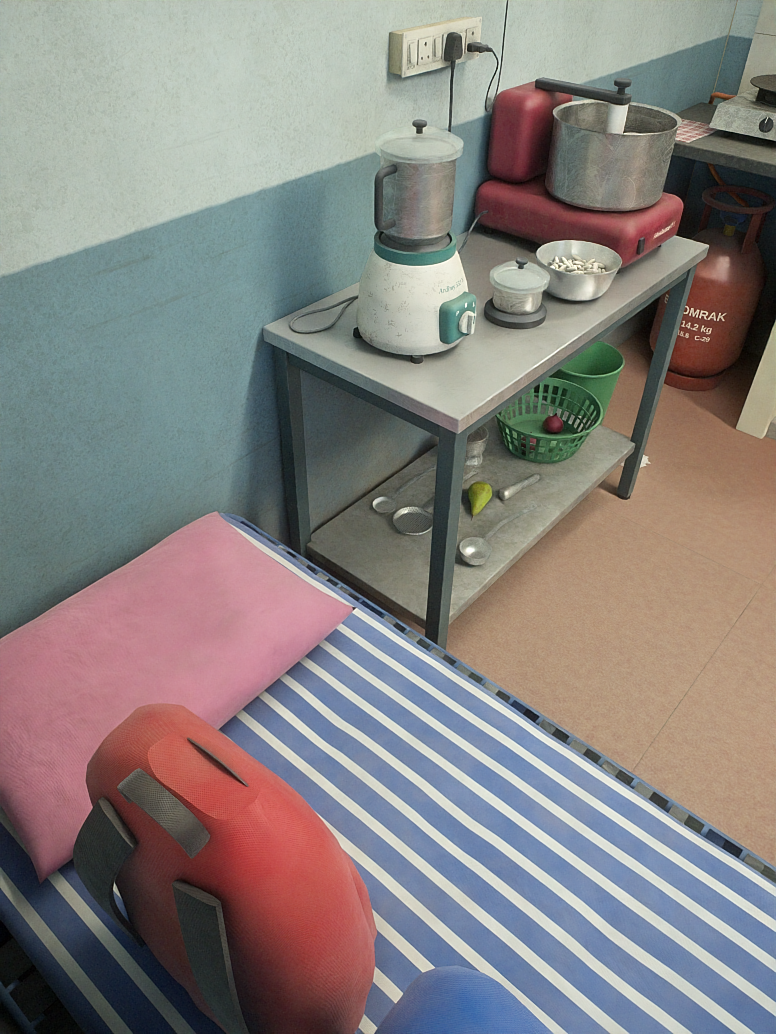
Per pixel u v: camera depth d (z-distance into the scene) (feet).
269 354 5.128
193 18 3.723
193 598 3.962
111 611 3.882
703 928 3.125
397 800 3.523
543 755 3.723
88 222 3.770
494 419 7.456
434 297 4.417
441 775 3.627
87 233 3.791
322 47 4.371
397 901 3.182
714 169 8.853
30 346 3.822
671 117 5.478
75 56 3.391
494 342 4.815
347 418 6.111
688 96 8.263
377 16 4.574
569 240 5.422
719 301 8.311
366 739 3.766
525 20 5.633
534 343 4.813
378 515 6.376
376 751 3.714
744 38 8.254
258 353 5.046
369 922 2.721
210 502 5.322
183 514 5.171
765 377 8.057
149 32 3.592
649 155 5.213
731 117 7.408
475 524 6.312
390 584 5.791
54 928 3.100
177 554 4.195
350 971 2.221
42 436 4.095
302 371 5.455
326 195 4.892
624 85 5.234
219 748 2.091
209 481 5.223
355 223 5.206
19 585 4.404
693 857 3.354
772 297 9.354
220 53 3.911
